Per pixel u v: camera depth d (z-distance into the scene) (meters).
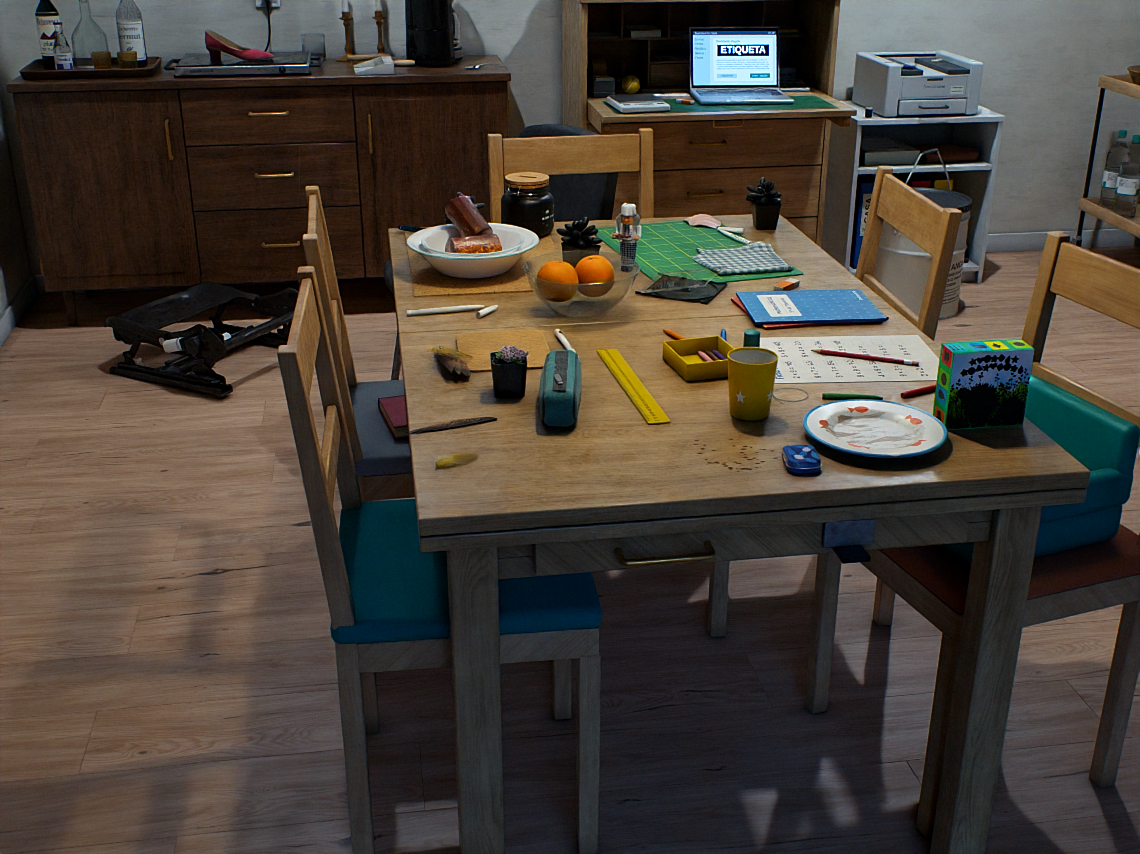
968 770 1.968
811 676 2.463
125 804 2.245
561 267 2.293
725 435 1.844
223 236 4.443
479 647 1.742
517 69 4.818
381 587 1.992
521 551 1.718
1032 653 2.676
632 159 3.154
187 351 3.914
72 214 4.332
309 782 2.299
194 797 2.262
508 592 1.979
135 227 4.382
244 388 4.004
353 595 1.970
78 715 2.477
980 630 1.871
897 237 4.519
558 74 4.849
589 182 3.505
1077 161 5.319
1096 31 5.111
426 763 2.348
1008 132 5.221
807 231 4.759
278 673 2.606
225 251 4.464
